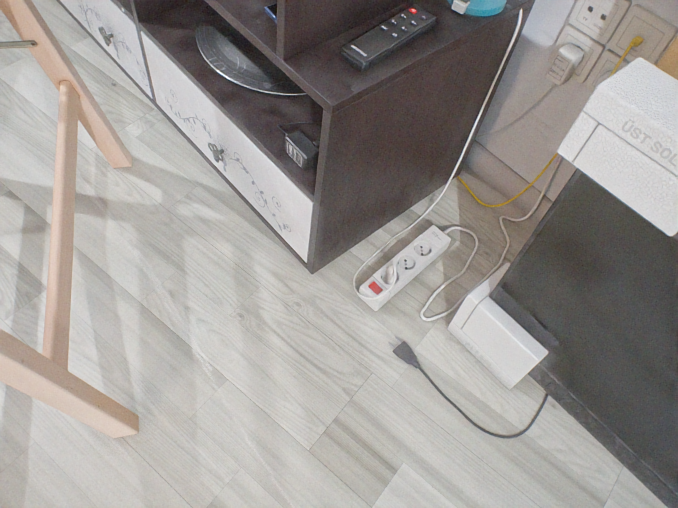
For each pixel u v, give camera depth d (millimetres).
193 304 1144
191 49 1149
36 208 1233
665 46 930
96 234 1212
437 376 1112
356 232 1169
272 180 1069
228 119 1081
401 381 1099
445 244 1238
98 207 1250
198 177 1323
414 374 1109
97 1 1304
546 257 883
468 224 1325
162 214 1256
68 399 808
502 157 1337
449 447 1040
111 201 1262
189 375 1064
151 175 1313
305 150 981
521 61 1162
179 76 1157
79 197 1259
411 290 1212
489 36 956
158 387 1046
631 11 941
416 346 1142
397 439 1038
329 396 1068
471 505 990
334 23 837
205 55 1125
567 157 716
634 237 742
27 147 1321
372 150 957
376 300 1143
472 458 1034
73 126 1063
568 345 953
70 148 1025
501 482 1016
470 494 1000
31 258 1166
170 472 970
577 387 994
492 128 1314
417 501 985
